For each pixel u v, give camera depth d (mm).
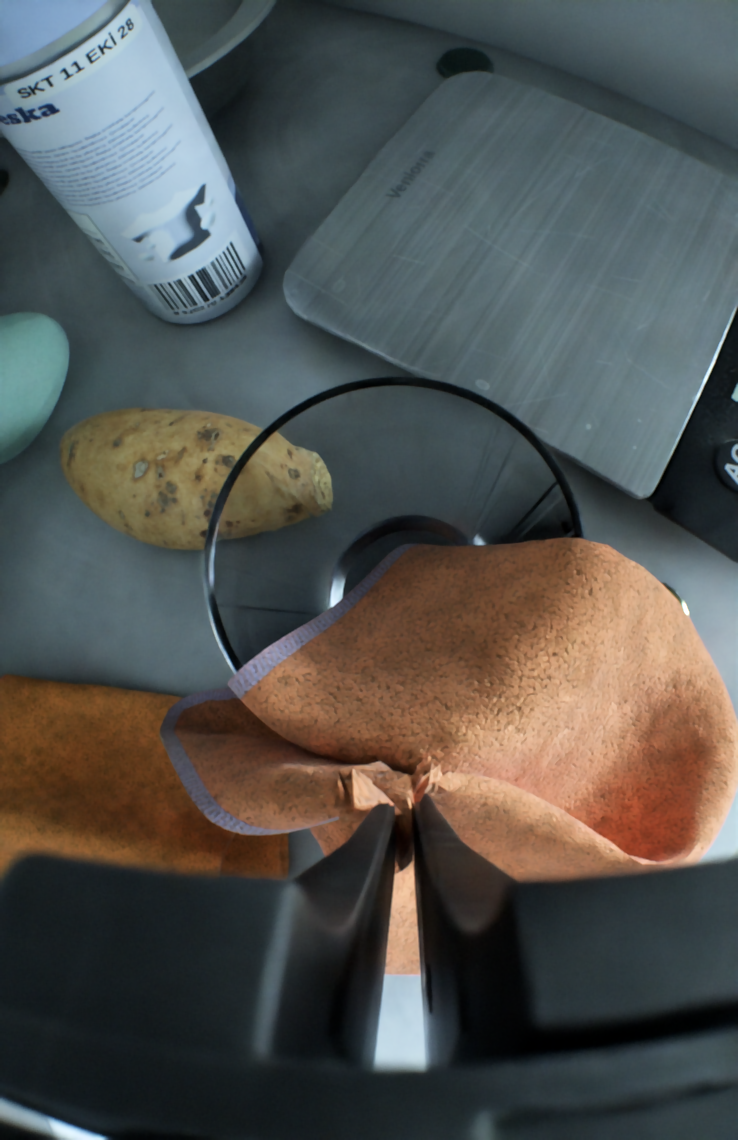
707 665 170
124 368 291
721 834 236
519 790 152
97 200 195
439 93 274
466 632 154
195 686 263
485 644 151
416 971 169
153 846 222
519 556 158
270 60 316
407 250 260
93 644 272
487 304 252
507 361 247
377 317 257
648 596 157
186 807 244
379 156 271
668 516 231
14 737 247
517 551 160
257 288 288
